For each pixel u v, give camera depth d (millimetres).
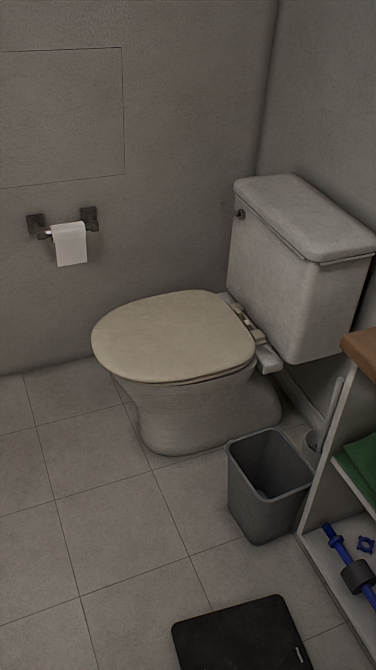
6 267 1738
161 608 1381
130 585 1423
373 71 1274
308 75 1502
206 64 1591
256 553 1509
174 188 1800
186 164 1763
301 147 1602
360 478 1168
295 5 1490
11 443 1764
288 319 1456
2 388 1953
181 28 1504
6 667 1261
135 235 1852
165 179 1767
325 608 1400
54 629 1330
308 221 1387
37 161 1573
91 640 1315
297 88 1560
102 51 1462
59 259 1678
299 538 1550
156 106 1610
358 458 1165
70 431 1814
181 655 1276
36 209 1660
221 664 1265
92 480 1669
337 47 1371
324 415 1797
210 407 1609
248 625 1336
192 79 1602
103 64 1483
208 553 1502
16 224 1664
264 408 1761
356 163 1395
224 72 1627
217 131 1735
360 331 1004
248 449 1529
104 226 1785
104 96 1535
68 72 1461
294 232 1343
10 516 1562
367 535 1437
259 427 1818
